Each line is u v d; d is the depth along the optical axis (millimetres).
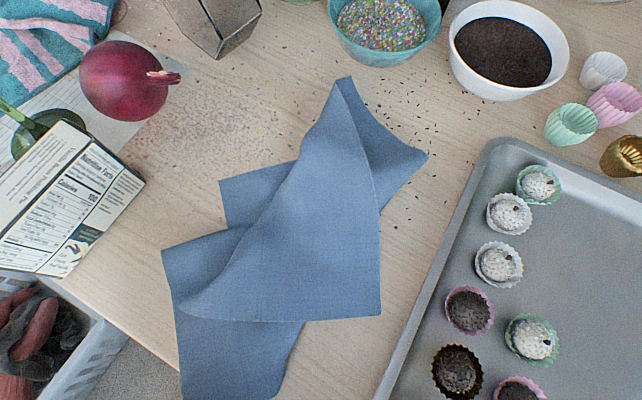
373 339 281
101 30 391
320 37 403
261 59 389
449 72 386
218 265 294
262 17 413
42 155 240
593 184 317
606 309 291
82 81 298
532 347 253
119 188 297
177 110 361
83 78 297
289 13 416
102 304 287
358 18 371
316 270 290
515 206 286
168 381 921
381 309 289
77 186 255
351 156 309
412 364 272
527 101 373
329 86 376
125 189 304
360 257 296
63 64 375
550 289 296
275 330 266
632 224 320
